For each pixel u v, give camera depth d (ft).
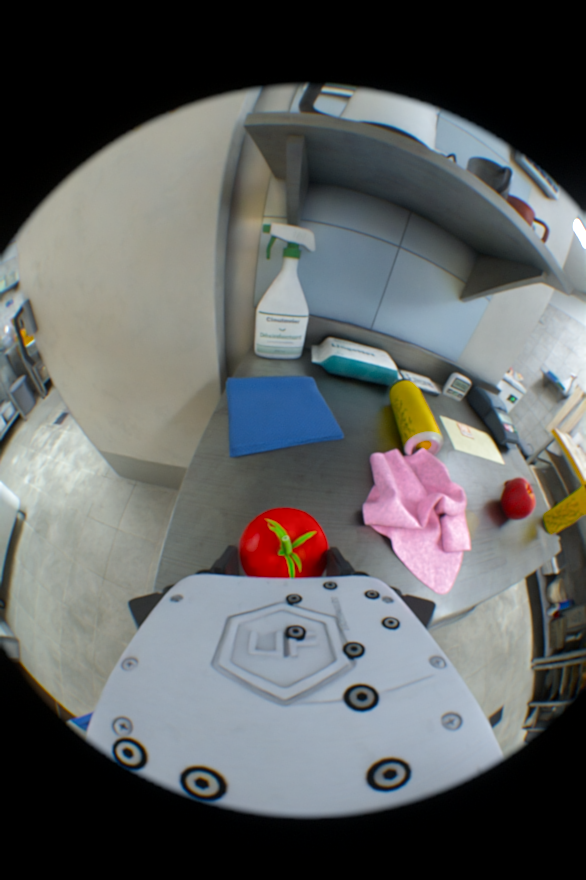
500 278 0.668
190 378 1.582
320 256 1.038
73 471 2.850
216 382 1.632
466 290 1.017
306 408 1.027
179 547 0.533
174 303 1.054
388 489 0.729
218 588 0.219
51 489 2.350
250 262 1.071
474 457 1.121
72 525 2.219
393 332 1.464
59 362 1.120
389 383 1.335
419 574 0.607
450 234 0.726
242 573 0.535
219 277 1.027
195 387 1.661
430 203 0.462
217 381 1.624
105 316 0.966
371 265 1.060
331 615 0.184
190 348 1.360
